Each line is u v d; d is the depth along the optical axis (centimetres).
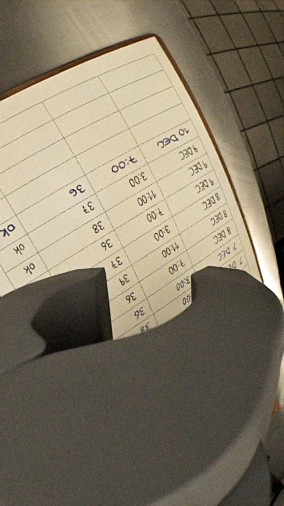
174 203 27.8
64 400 6.5
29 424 6.2
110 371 6.9
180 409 5.5
